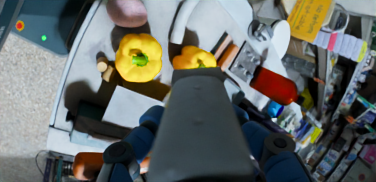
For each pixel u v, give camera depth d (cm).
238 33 41.6
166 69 35.2
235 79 49.9
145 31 28.8
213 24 36.1
